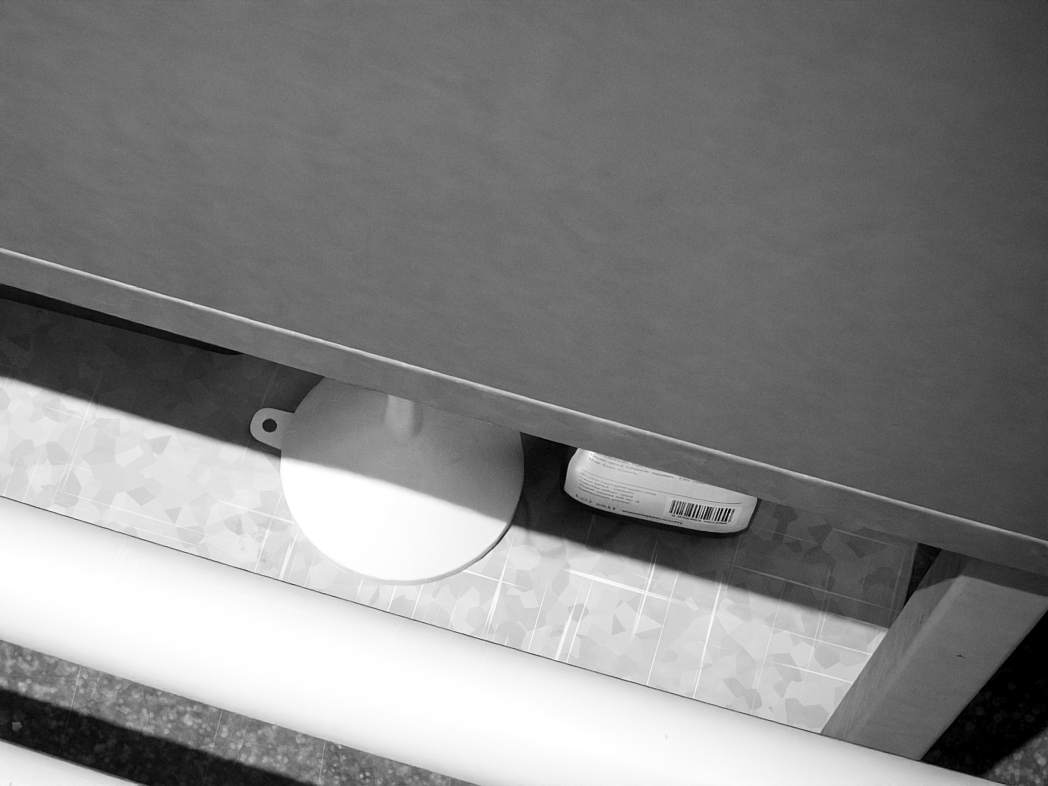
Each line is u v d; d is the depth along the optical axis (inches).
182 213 31.96
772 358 30.46
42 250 34.58
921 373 29.55
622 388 32.72
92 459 57.01
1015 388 29.13
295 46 27.02
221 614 31.81
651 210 27.92
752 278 28.67
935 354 28.98
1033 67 22.91
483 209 29.20
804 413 31.66
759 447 33.11
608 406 33.41
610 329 31.15
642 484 53.46
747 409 32.09
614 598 55.54
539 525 56.28
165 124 29.75
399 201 29.70
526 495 56.58
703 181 26.94
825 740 31.33
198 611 31.82
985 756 65.69
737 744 31.02
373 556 55.19
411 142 28.22
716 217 27.59
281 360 35.44
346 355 34.51
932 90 23.84
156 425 57.36
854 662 54.84
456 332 32.72
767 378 31.04
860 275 27.77
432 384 34.51
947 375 29.38
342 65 27.08
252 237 31.97
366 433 54.54
